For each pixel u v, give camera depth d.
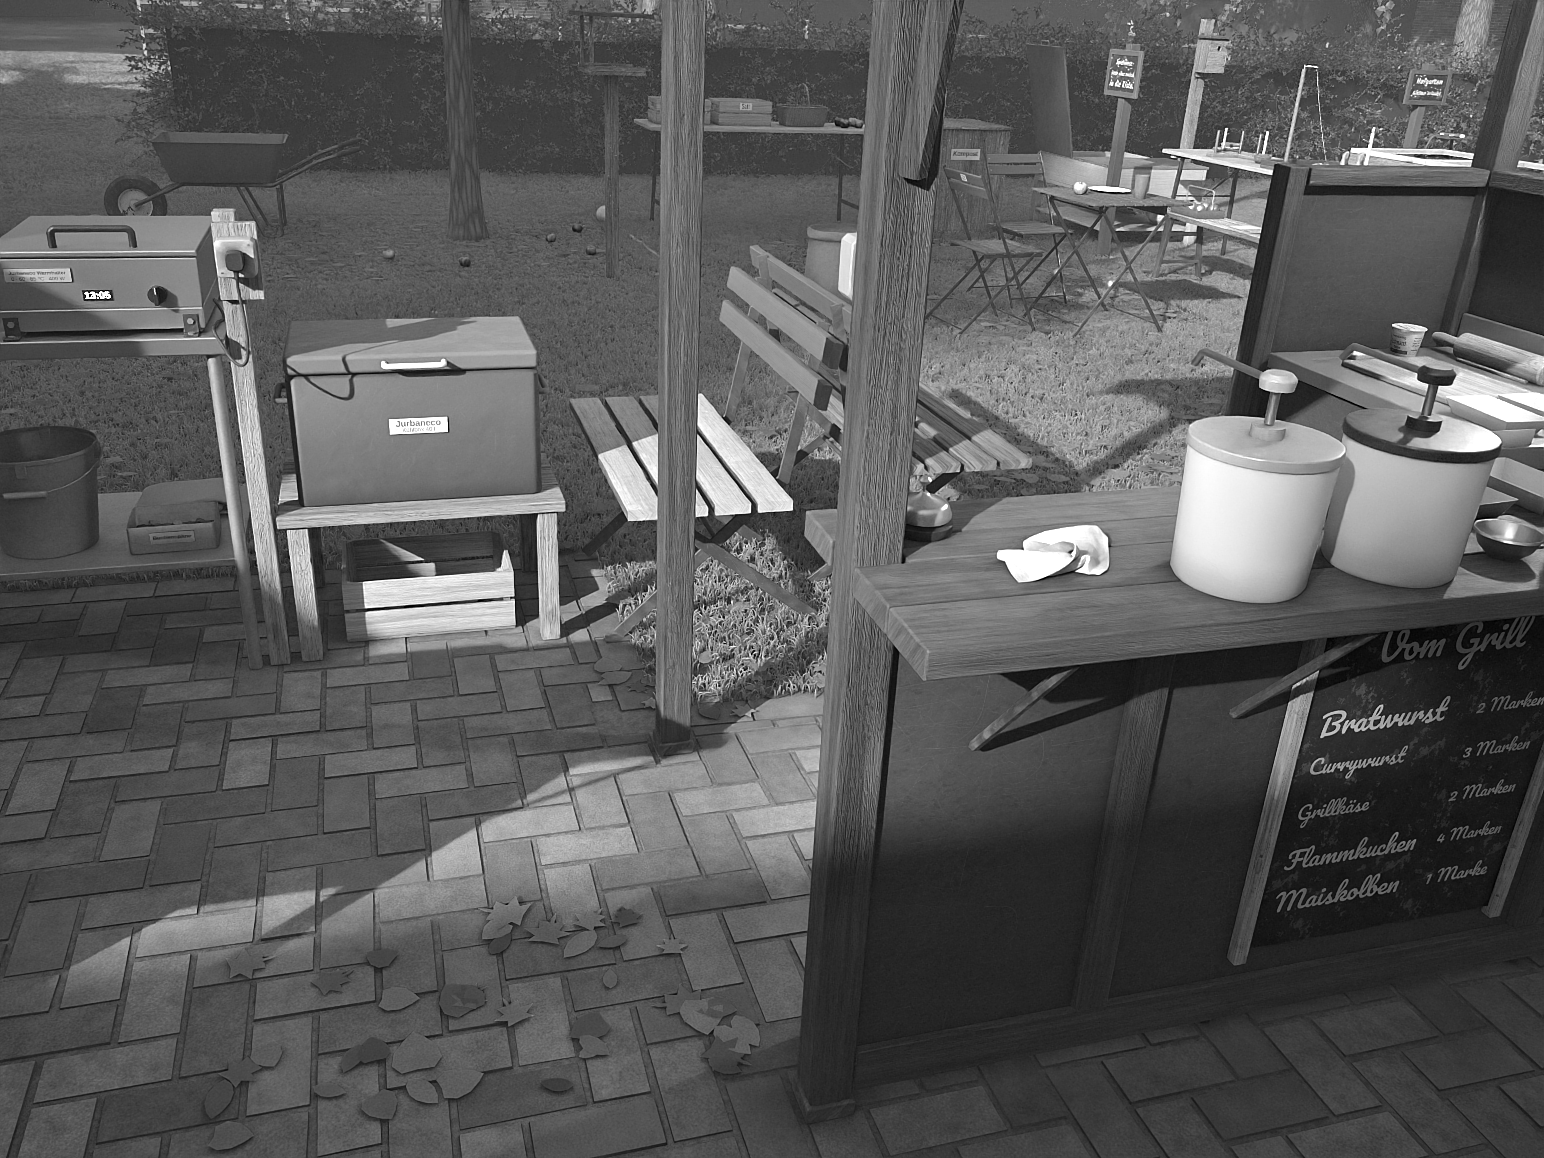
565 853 2.594
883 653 1.671
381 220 9.423
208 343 2.868
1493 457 1.546
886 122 1.389
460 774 2.838
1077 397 5.805
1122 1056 2.155
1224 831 2.007
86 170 10.923
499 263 8.091
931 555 1.638
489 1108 1.995
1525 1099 2.100
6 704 3.024
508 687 3.202
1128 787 1.885
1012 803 1.858
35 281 2.754
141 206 8.504
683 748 2.944
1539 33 2.818
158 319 2.856
